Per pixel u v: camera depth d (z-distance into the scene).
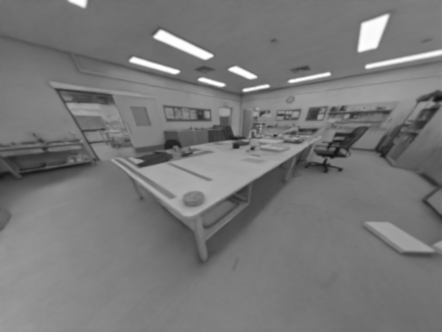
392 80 3.735
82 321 0.647
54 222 1.307
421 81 3.481
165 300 0.719
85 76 2.875
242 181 0.814
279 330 0.610
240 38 2.256
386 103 3.983
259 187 1.952
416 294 0.729
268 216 1.349
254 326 0.623
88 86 2.957
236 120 7.302
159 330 0.615
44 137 2.768
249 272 0.848
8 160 2.555
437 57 3.042
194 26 1.961
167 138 4.607
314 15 1.789
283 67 3.480
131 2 1.560
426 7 1.686
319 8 1.679
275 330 0.610
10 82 2.295
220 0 1.550
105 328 0.623
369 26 1.971
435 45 2.550
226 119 8.842
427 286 0.764
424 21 1.925
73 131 3.036
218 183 0.791
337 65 3.402
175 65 3.270
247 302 0.707
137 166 1.122
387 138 3.886
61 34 2.094
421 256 0.932
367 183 2.030
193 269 0.870
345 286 0.769
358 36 2.246
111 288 0.775
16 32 2.035
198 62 3.126
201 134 4.678
